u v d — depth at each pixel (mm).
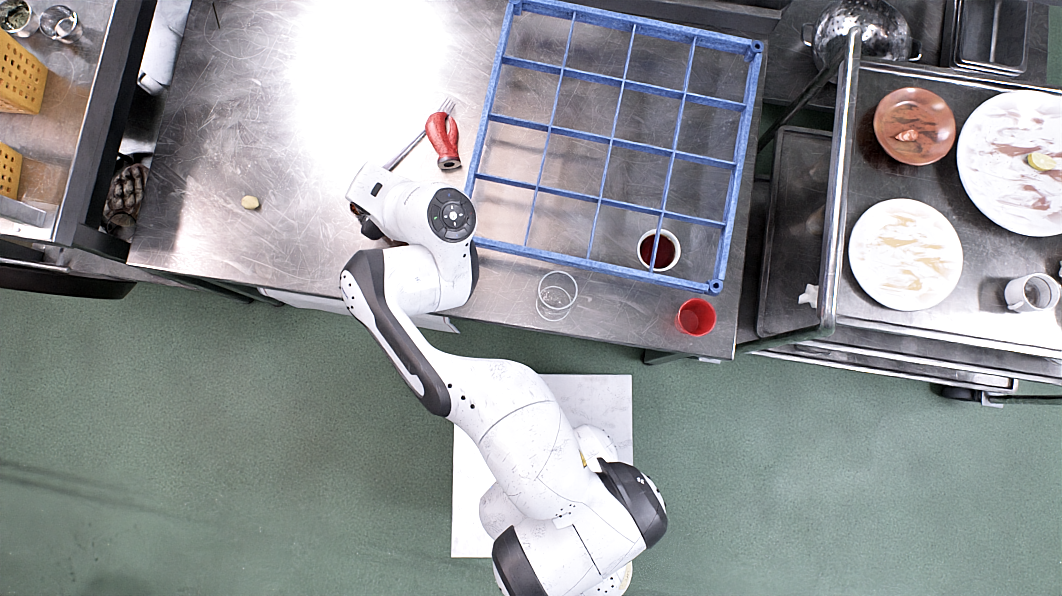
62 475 1976
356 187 960
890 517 1976
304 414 2007
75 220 1209
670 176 1280
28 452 1985
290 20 1416
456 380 801
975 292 1200
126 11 1256
